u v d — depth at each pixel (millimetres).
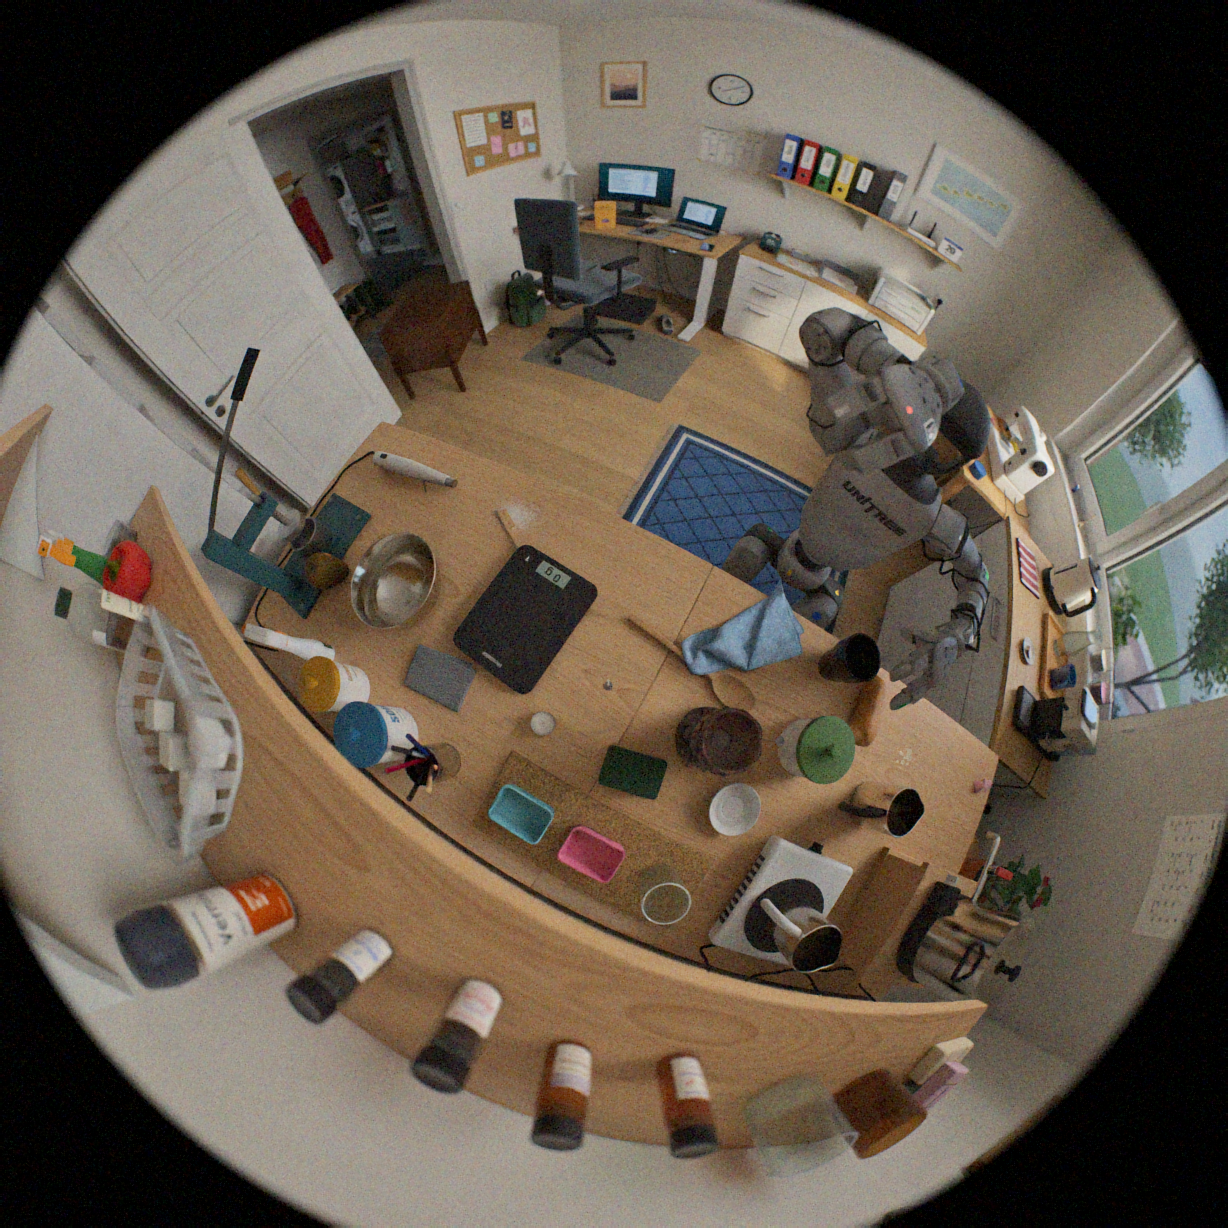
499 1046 140
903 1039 114
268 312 725
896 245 930
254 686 203
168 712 182
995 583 769
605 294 1460
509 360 1983
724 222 1426
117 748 143
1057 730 448
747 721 466
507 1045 141
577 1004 153
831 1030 133
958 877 336
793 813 540
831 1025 135
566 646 615
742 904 463
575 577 625
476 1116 99
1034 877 335
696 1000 152
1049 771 534
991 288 698
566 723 585
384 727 474
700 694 593
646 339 2019
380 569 616
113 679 186
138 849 100
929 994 420
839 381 387
